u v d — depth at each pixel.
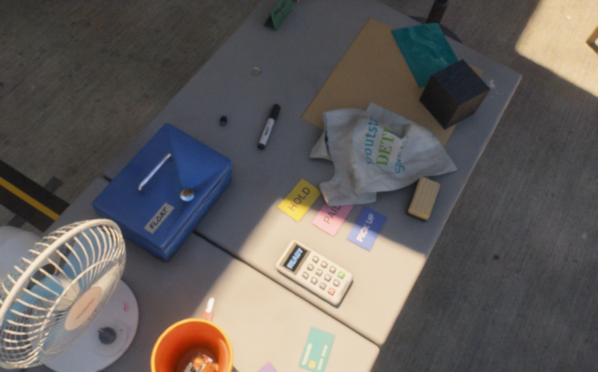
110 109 2.201
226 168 1.191
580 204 2.249
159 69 2.321
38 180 2.024
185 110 1.358
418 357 1.882
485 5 2.730
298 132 1.368
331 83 1.451
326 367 1.110
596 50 2.675
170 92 2.273
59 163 2.066
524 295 2.034
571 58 2.629
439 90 1.366
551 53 2.629
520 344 1.945
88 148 2.109
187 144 1.205
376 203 1.299
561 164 2.332
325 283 1.171
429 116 1.437
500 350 1.927
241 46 1.474
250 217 1.244
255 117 1.373
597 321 2.019
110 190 1.133
